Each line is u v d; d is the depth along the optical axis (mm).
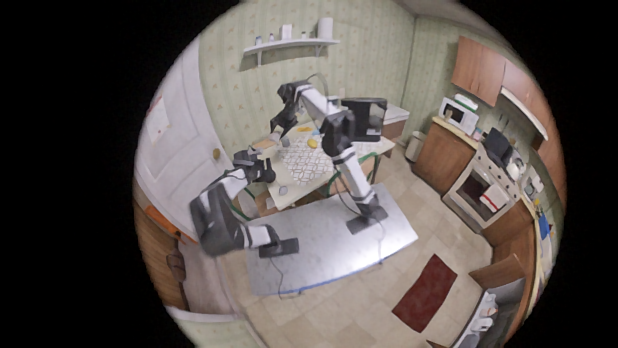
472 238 1197
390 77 1318
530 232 376
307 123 1109
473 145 909
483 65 391
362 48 820
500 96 535
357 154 817
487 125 938
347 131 384
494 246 1060
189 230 571
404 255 1133
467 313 604
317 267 461
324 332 663
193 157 429
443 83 1121
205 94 330
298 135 959
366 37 719
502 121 704
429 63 1054
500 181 743
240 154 350
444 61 868
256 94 644
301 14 288
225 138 668
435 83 1212
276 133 494
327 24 410
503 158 805
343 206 645
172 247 533
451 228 1306
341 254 502
